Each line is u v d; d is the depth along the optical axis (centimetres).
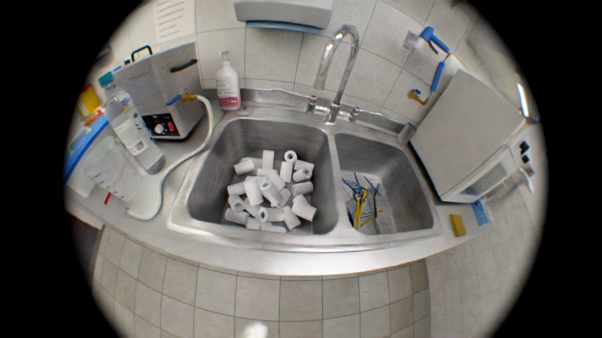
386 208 60.3
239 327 63.3
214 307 67.1
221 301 71.4
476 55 19.3
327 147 46.0
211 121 31.5
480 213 48.1
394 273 105.9
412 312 82.3
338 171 39.0
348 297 90.3
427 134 48.6
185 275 73.2
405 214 50.6
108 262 42.0
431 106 48.6
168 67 17.9
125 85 13.8
